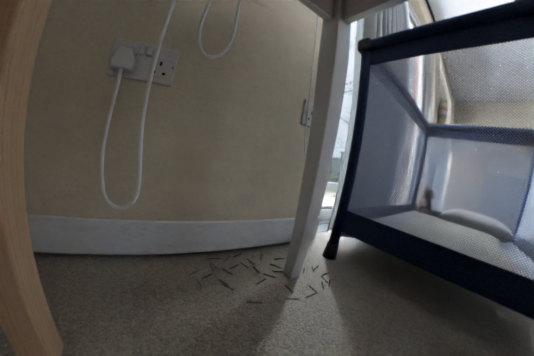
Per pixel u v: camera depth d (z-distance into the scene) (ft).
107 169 1.065
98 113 0.962
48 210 0.867
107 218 1.111
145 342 0.610
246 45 1.391
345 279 1.439
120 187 1.134
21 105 0.292
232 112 1.470
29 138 0.736
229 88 1.411
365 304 1.111
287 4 1.482
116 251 1.151
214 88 1.349
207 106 1.355
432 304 1.051
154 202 1.286
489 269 0.691
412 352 0.665
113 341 0.553
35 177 0.793
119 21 0.868
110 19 0.832
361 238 1.562
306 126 1.839
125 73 0.973
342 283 1.376
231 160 1.555
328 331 0.867
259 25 1.400
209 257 1.501
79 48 0.786
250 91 1.510
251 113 1.559
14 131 0.284
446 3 3.472
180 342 0.670
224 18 1.235
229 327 0.832
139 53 0.978
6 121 0.253
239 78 1.433
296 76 1.720
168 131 1.245
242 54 1.394
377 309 1.051
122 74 0.965
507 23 0.573
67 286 0.716
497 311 0.847
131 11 0.885
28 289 0.322
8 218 0.280
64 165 0.896
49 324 0.382
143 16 0.938
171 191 1.342
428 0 3.683
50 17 0.628
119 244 1.158
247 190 1.693
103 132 1.006
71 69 0.795
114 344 0.542
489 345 0.591
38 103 0.728
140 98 1.090
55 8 0.626
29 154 0.751
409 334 0.795
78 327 0.538
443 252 0.960
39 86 0.708
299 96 1.787
